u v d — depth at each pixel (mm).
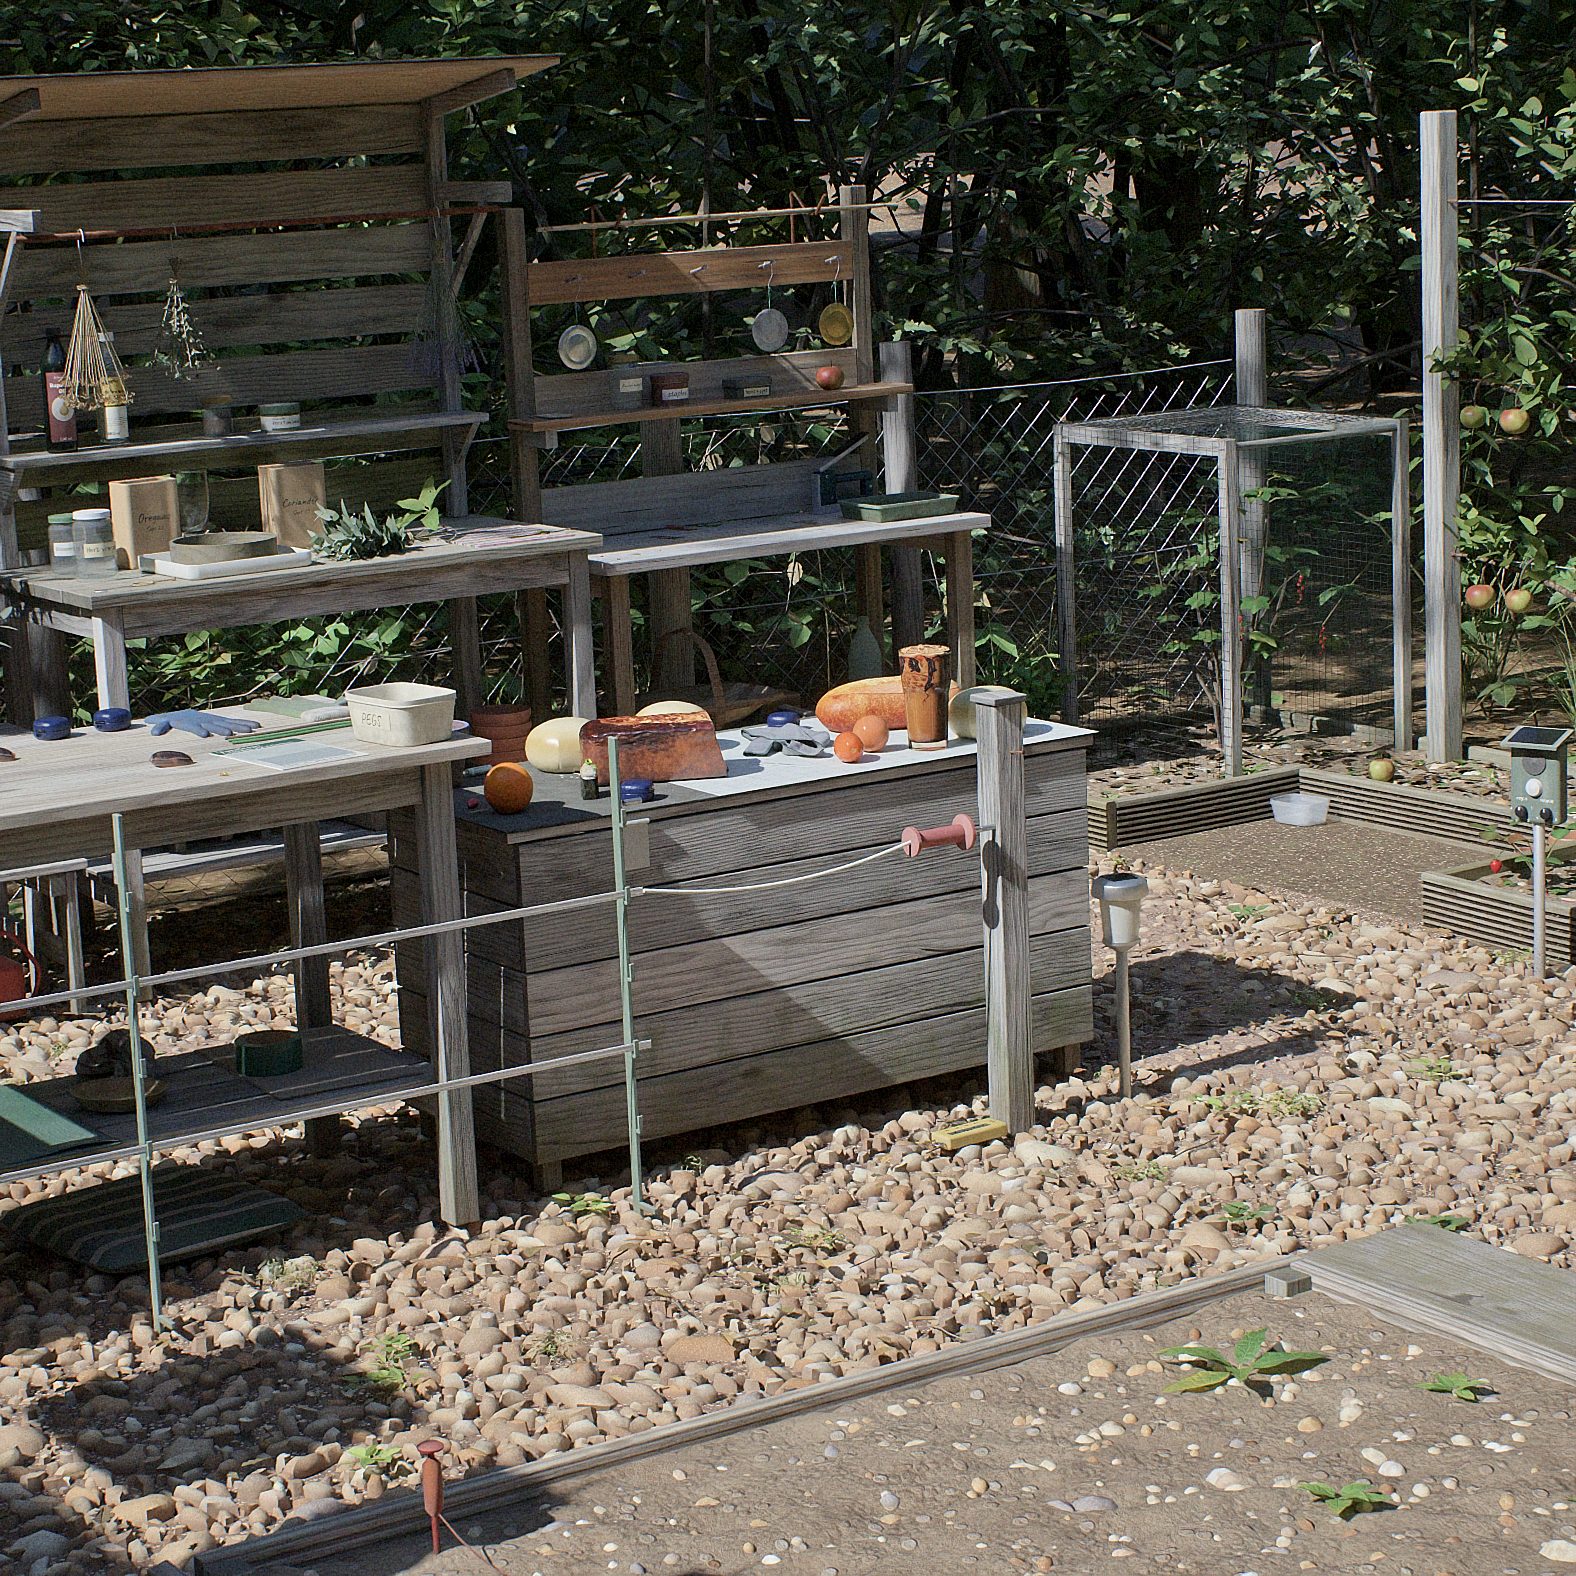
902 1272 5247
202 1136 5192
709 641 9624
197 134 7459
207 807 5271
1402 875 7666
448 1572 4078
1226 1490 4208
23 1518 4544
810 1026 5949
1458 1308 4746
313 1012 5931
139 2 10658
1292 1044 6410
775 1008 5906
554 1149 5712
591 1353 5029
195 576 7033
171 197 7447
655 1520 4210
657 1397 4853
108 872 7121
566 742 6002
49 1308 5321
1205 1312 4832
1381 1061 6319
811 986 5939
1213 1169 5743
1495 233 10639
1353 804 8189
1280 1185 5650
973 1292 5217
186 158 7454
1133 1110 6048
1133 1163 5788
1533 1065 6269
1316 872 7731
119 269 7408
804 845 5892
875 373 9392
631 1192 5751
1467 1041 6414
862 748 5986
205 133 7469
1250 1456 4344
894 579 8653
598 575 7728
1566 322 10244
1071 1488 4243
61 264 7339
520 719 7582
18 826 5061
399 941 6001
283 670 7887
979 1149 5882
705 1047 5842
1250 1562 4004
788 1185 5756
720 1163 5919
